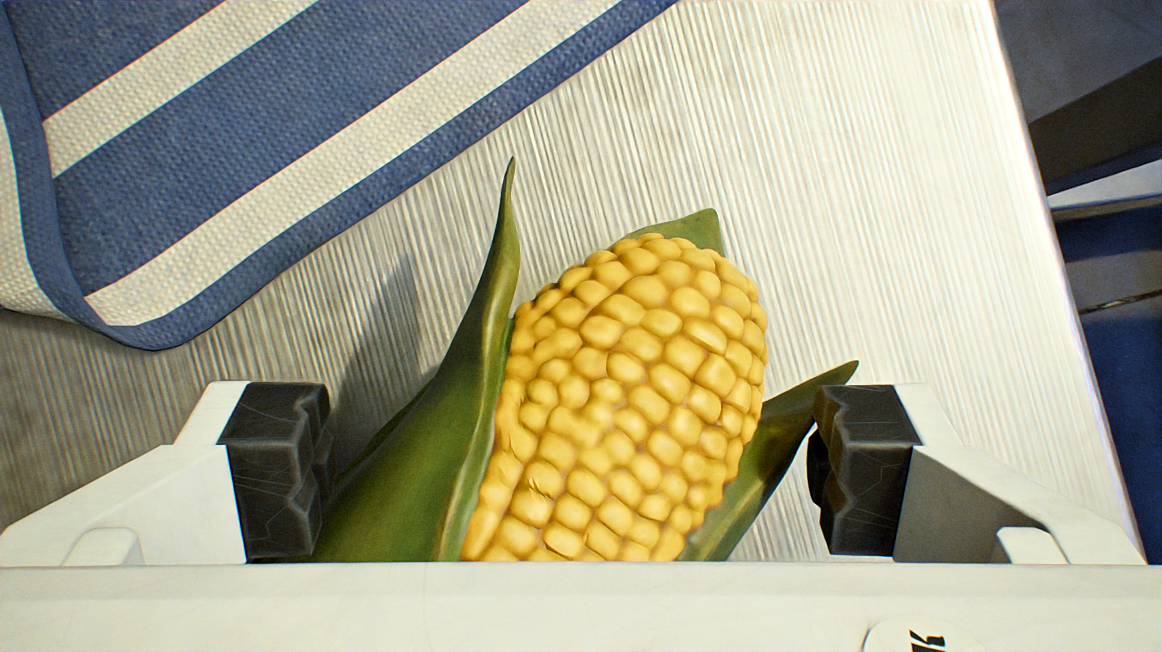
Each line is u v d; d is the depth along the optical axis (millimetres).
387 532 133
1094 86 944
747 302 147
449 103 186
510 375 139
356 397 187
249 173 186
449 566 98
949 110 186
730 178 187
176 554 126
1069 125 496
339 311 187
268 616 91
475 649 88
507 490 132
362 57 186
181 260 186
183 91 186
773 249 187
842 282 186
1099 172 505
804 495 186
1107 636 91
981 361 186
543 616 91
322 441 147
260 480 132
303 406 138
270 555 138
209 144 186
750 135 187
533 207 187
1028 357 186
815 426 186
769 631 90
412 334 187
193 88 186
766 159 187
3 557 109
